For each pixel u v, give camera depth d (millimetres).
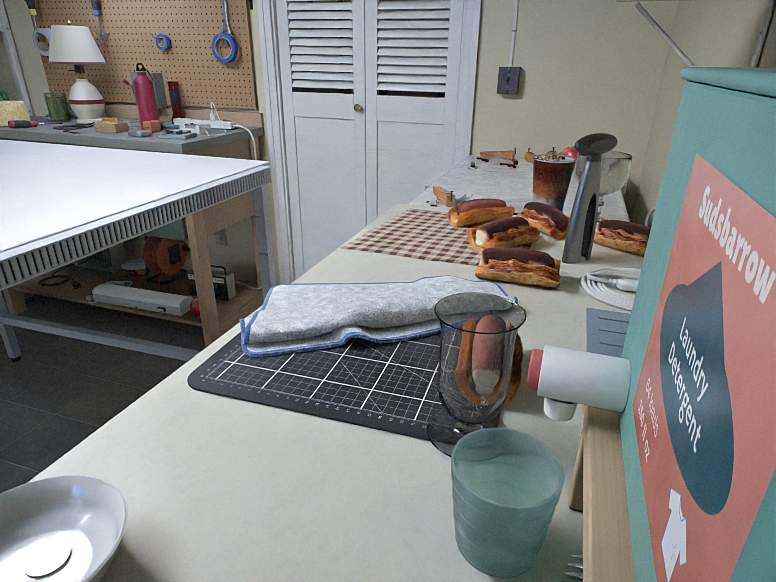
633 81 1786
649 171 1703
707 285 153
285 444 423
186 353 1842
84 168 1353
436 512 362
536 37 1830
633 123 1835
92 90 2264
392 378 506
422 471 397
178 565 322
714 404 132
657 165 1567
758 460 103
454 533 346
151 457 407
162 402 471
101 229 922
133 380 2061
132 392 1988
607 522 219
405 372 516
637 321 263
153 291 2352
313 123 2253
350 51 2082
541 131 1943
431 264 797
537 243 896
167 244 2549
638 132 1841
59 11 2392
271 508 363
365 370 519
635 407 232
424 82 2030
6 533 330
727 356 128
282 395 478
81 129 2126
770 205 118
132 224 989
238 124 2321
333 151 2273
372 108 2134
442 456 413
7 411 1874
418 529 348
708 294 151
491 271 720
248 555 329
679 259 193
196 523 351
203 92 2313
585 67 1817
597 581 194
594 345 571
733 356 124
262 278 1608
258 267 2502
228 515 357
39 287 2524
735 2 989
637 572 187
